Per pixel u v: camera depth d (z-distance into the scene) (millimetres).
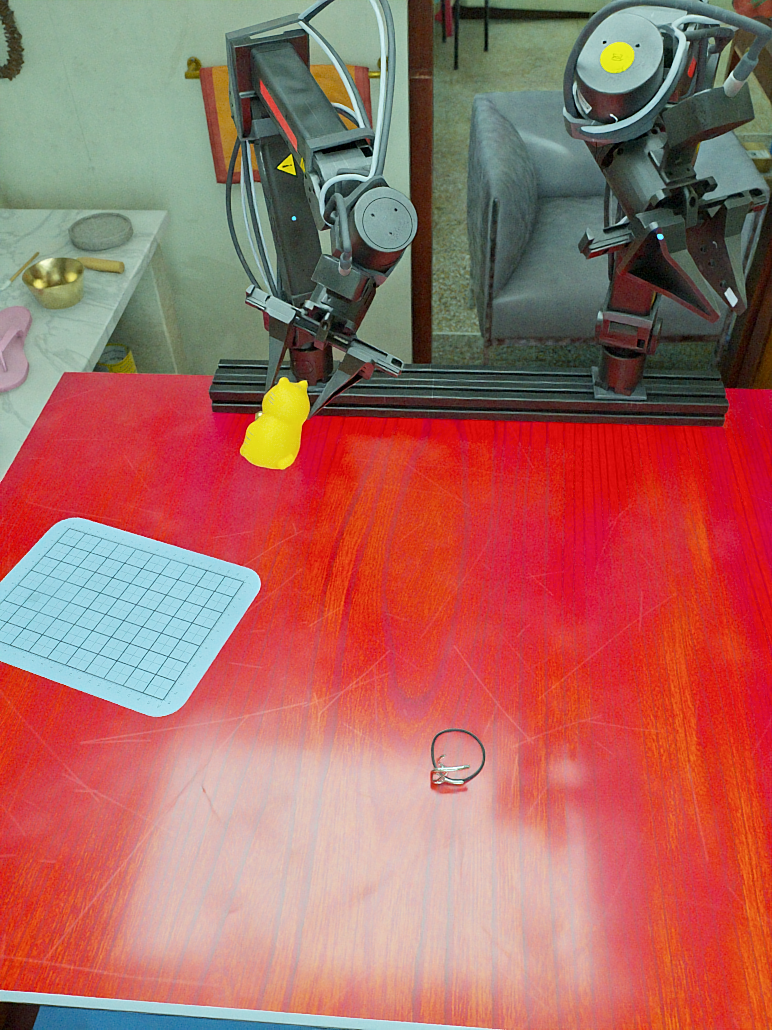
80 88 2069
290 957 761
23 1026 1548
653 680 950
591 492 1158
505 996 735
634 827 835
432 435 1248
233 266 2371
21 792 877
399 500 1157
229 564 1082
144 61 2016
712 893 790
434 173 3927
